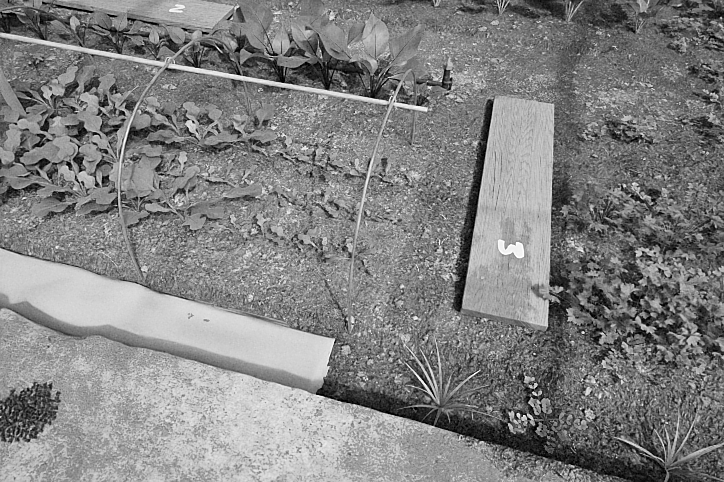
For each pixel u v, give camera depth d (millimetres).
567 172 1436
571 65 1836
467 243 1272
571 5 1965
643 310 1058
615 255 1256
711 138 1552
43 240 1262
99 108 1600
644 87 1758
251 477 817
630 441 993
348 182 1402
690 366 1014
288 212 1332
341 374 1070
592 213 1340
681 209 1239
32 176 1285
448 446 852
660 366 1060
